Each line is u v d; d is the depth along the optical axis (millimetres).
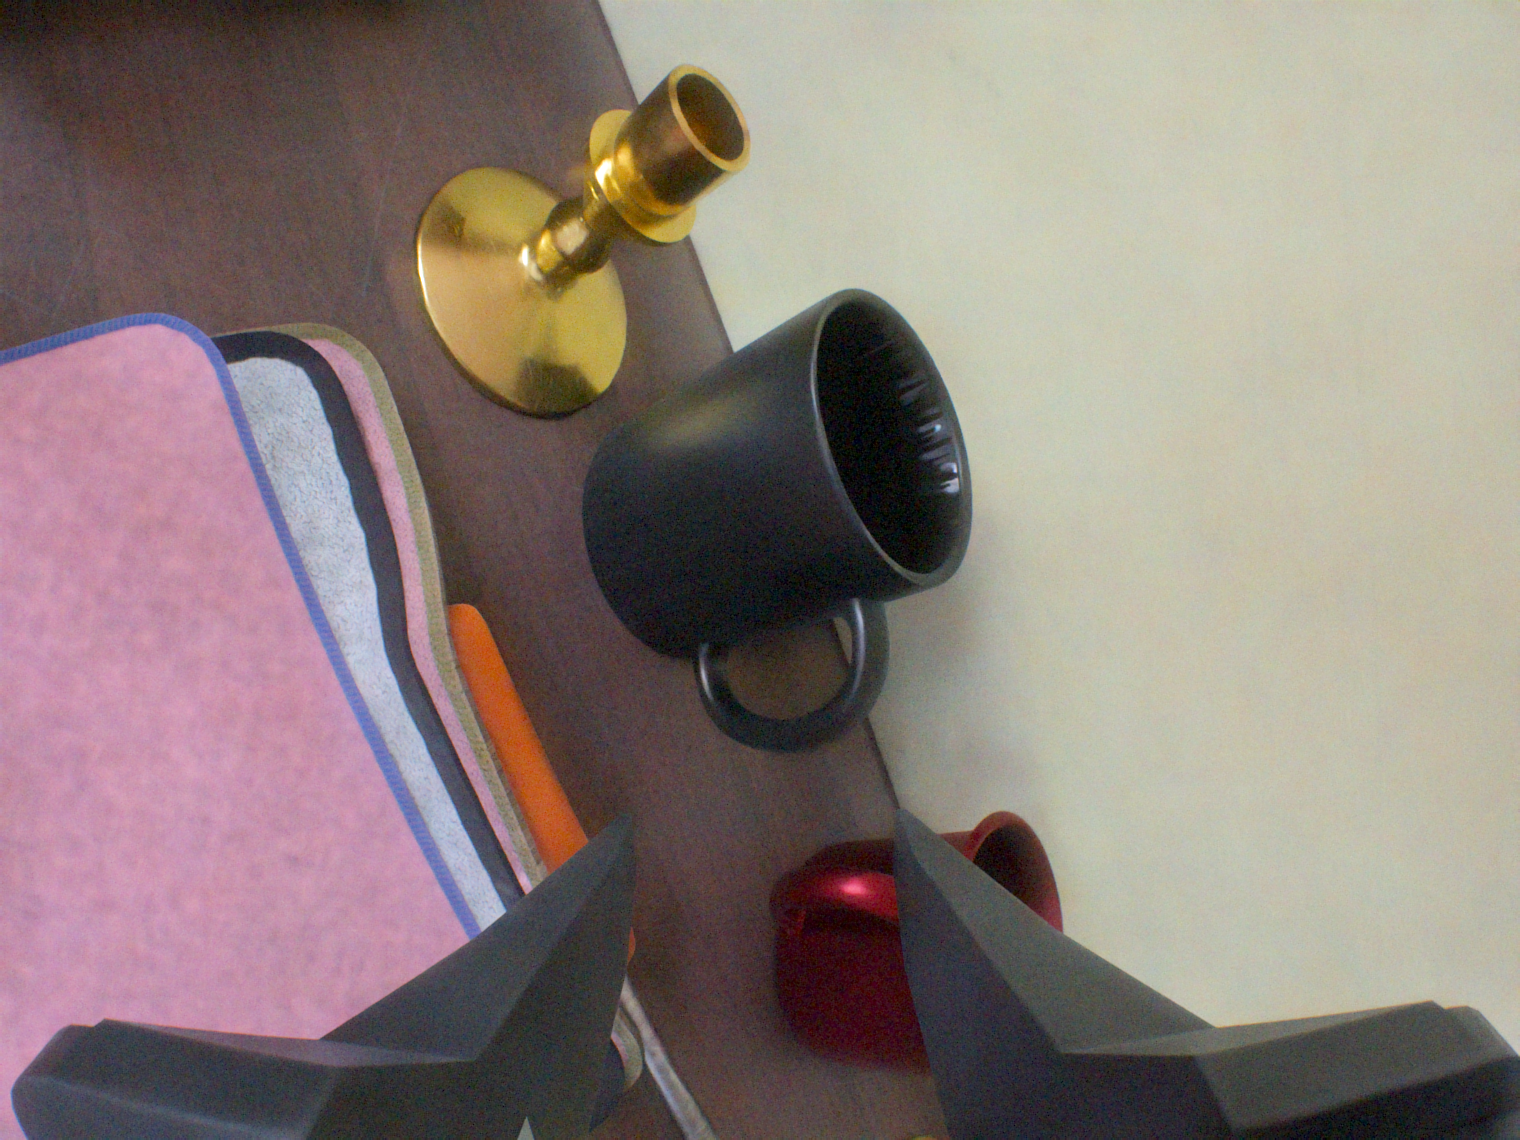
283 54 207
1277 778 250
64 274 154
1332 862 243
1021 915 87
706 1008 250
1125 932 304
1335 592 223
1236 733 256
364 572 190
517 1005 73
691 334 320
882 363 252
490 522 234
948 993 91
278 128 203
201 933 146
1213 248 220
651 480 235
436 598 183
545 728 232
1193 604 255
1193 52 205
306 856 169
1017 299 264
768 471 204
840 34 271
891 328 240
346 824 178
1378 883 233
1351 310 199
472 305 233
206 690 160
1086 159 235
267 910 158
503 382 241
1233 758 259
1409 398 195
